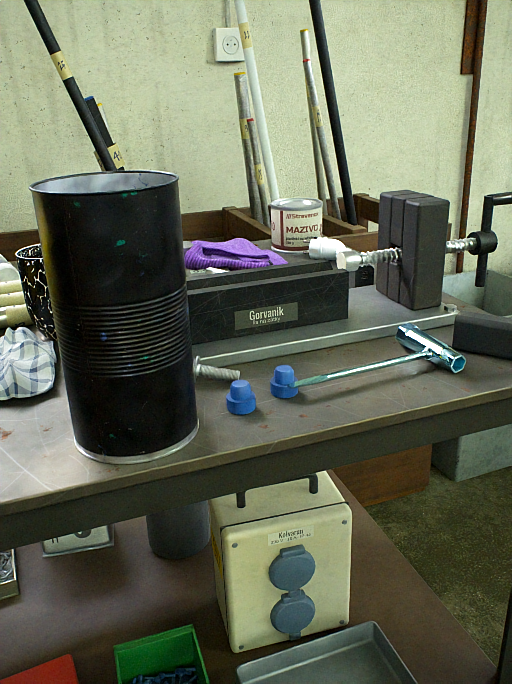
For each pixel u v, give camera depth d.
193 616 0.897
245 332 0.647
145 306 0.422
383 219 0.722
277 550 0.782
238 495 0.797
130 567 0.992
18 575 0.984
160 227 0.413
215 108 1.800
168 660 0.799
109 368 0.432
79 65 1.640
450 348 0.584
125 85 1.696
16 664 0.832
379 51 1.908
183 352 0.461
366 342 0.658
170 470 0.463
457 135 2.107
